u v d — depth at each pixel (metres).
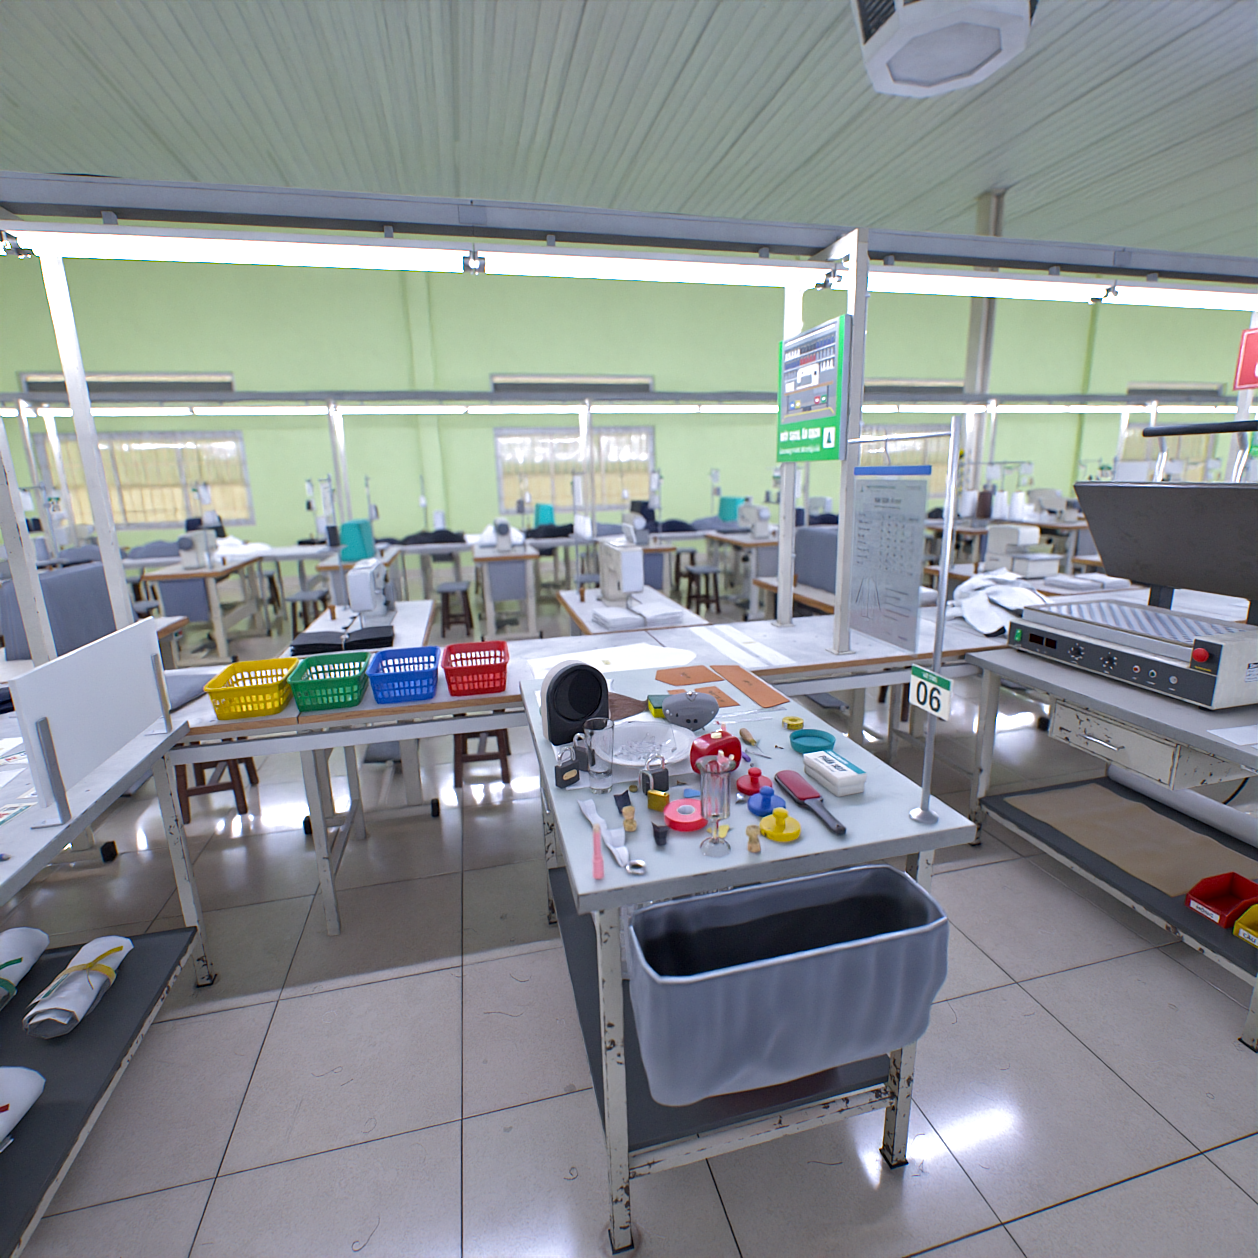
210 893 2.336
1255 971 1.592
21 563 1.733
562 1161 1.393
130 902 2.294
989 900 2.194
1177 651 1.872
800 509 3.663
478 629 6.267
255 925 2.161
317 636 2.682
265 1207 1.315
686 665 2.132
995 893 2.229
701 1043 0.875
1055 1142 1.402
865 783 1.308
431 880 2.384
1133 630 2.006
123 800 3.041
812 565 3.751
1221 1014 1.713
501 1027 1.739
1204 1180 1.317
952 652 2.415
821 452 2.357
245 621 6.896
